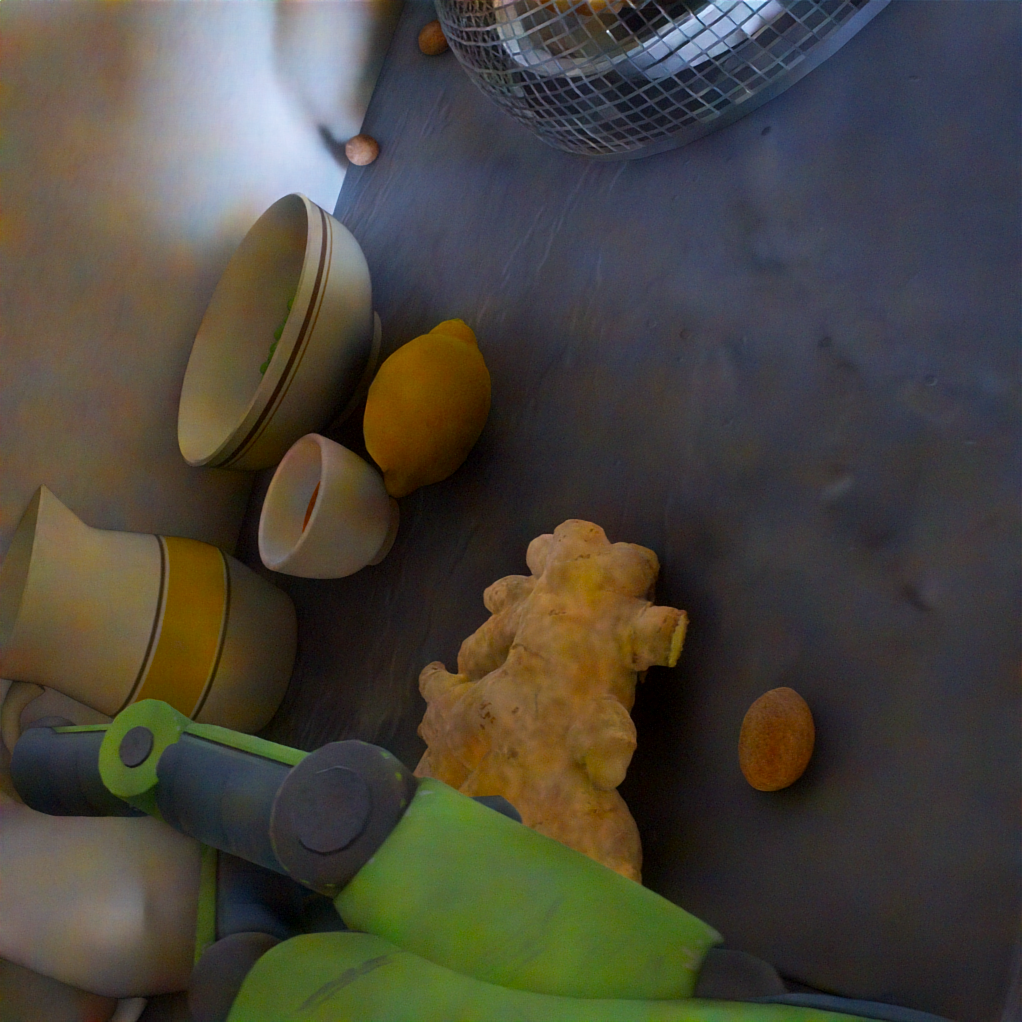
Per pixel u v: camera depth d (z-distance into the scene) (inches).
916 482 10.93
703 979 4.41
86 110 23.59
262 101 26.20
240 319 24.67
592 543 12.87
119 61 24.02
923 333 11.37
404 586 18.72
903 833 9.80
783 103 14.33
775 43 13.67
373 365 22.28
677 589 13.39
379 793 5.50
